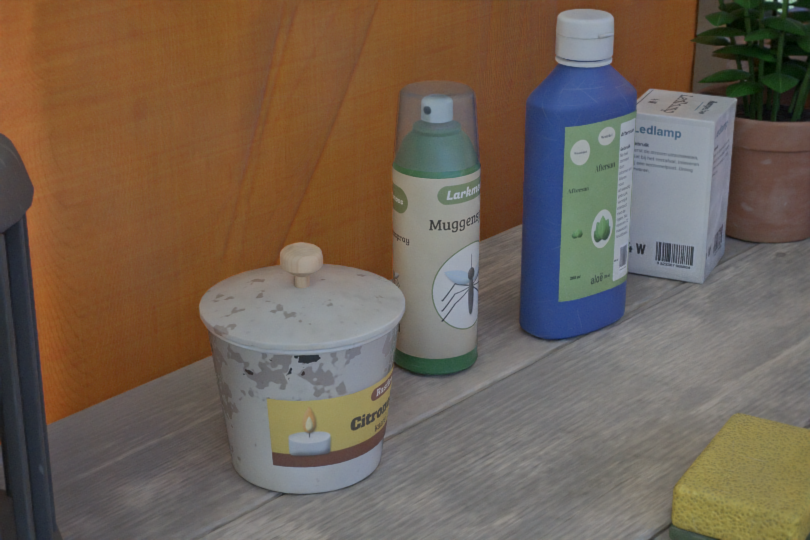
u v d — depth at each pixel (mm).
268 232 1124
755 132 1089
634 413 888
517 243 1139
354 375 778
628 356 959
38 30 933
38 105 947
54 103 955
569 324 974
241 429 798
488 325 1004
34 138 951
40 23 932
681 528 758
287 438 786
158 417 887
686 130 1031
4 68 922
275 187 1118
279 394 774
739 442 791
